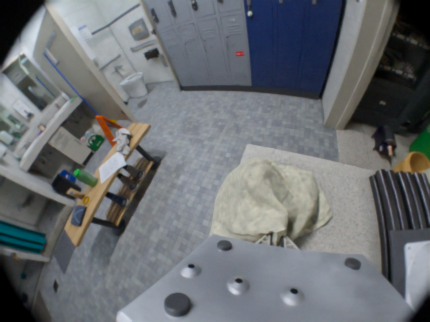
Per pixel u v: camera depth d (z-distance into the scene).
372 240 0.183
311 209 0.190
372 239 0.184
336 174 0.264
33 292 0.868
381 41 0.508
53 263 1.103
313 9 0.804
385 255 0.154
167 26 1.361
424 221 0.132
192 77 2.001
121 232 1.188
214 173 1.333
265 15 1.014
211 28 1.285
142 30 1.774
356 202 0.226
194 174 1.372
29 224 1.300
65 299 0.851
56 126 1.332
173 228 1.135
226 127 1.614
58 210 1.482
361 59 0.688
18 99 0.956
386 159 1.005
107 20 1.665
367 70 0.714
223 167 1.346
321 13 0.803
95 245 1.164
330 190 0.252
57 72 1.140
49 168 1.618
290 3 0.839
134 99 2.694
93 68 1.010
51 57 0.841
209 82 1.992
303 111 1.521
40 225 1.422
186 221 1.147
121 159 1.054
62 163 1.824
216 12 1.114
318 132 1.331
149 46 2.089
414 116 0.817
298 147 1.291
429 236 0.114
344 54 0.855
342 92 0.972
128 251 1.087
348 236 0.201
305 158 0.299
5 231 0.636
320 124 1.378
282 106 1.626
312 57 1.191
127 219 1.259
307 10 0.834
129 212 1.296
